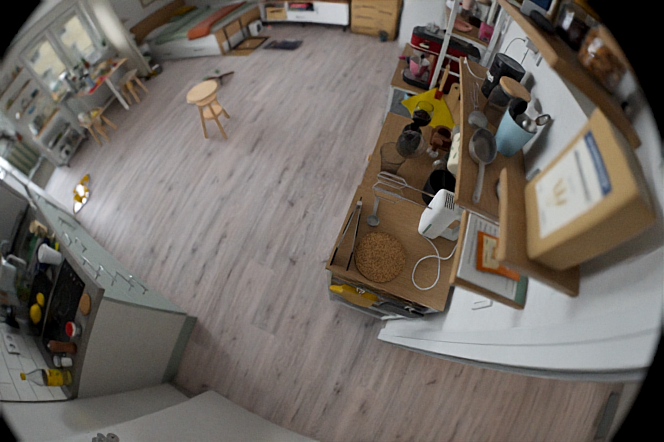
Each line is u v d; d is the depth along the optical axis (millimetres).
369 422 1226
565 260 171
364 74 2338
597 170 103
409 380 1305
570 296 192
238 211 1803
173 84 2652
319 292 1554
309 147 1973
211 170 1971
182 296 1596
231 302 1564
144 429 604
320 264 1619
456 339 487
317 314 1505
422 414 1207
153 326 1092
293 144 1998
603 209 96
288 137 2032
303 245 1673
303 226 1723
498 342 323
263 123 2125
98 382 705
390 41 2674
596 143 100
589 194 115
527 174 391
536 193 206
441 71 837
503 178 251
